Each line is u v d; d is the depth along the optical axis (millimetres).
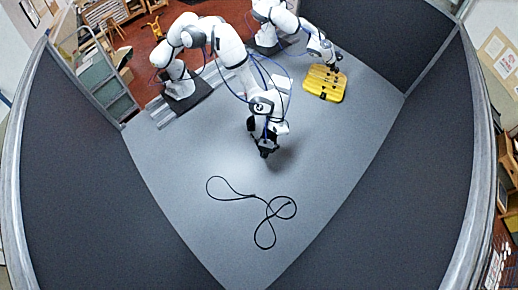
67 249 169
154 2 3332
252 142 1016
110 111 1678
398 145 698
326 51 967
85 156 425
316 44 986
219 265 725
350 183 930
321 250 591
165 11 3454
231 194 882
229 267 725
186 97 1100
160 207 825
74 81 573
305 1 1389
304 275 513
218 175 923
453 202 191
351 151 1017
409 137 620
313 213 855
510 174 1138
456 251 110
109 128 827
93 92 1365
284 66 1314
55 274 113
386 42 1132
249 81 815
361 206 603
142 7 3270
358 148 1028
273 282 694
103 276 208
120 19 2949
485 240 89
